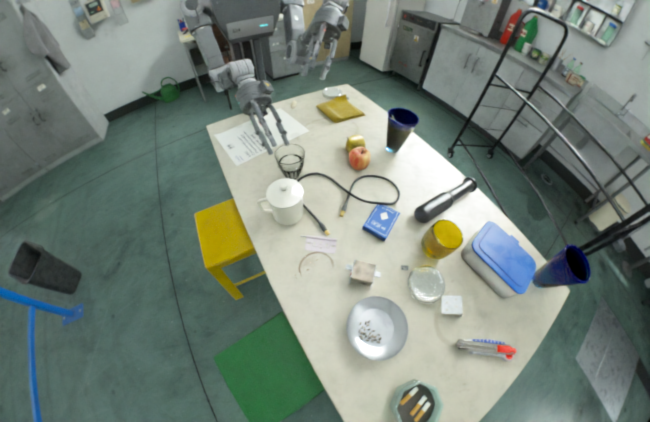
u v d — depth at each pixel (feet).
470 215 1.860
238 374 1.920
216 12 2.269
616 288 3.314
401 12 6.687
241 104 1.933
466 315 1.369
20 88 3.560
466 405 1.028
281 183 1.643
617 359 2.368
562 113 4.451
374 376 1.186
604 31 2.656
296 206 1.623
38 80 3.838
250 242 2.781
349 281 1.487
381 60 8.559
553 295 1.377
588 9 2.635
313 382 1.898
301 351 2.071
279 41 7.147
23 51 3.034
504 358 1.130
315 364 1.235
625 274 3.474
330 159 2.253
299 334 1.341
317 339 1.323
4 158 4.260
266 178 2.105
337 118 2.595
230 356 2.018
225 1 2.209
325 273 1.579
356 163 2.037
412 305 1.434
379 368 1.212
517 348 1.190
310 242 1.712
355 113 2.704
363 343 1.291
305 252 1.674
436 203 1.737
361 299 1.470
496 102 5.505
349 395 1.126
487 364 1.160
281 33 6.941
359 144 2.167
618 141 2.893
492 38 5.441
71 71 5.045
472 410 1.003
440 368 1.184
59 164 6.008
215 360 1.985
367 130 2.546
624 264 3.614
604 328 2.854
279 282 1.540
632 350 2.343
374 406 1.082
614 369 2.271
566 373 2.557
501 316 1.338
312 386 1.876
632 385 1.889
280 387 1.866
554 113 4.116
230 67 1.899
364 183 2.069
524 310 1.342
